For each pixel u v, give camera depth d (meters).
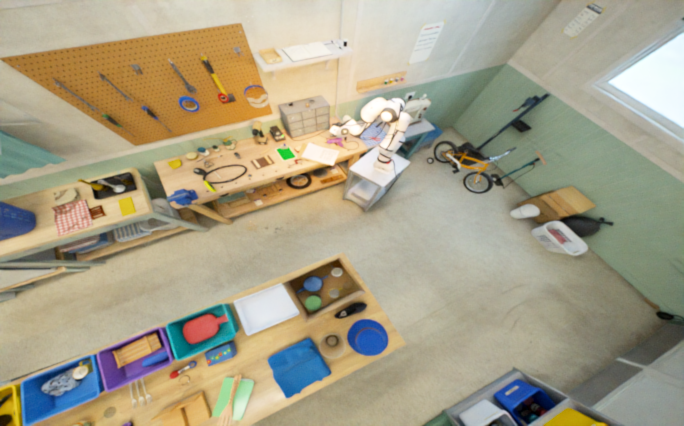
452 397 1.895
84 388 1.151
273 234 2.426
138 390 1.157
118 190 1.585
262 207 2.384
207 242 2.350
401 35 1.492
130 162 1.637
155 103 1.278
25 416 1.021
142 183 1.669
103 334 1.955
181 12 0.963
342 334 1.321
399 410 1.840
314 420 1.784
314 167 1.931
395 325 2.108
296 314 1.310
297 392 1.181
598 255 2.523
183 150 1.723
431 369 1.973
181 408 1.132
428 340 2.069
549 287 2.339
